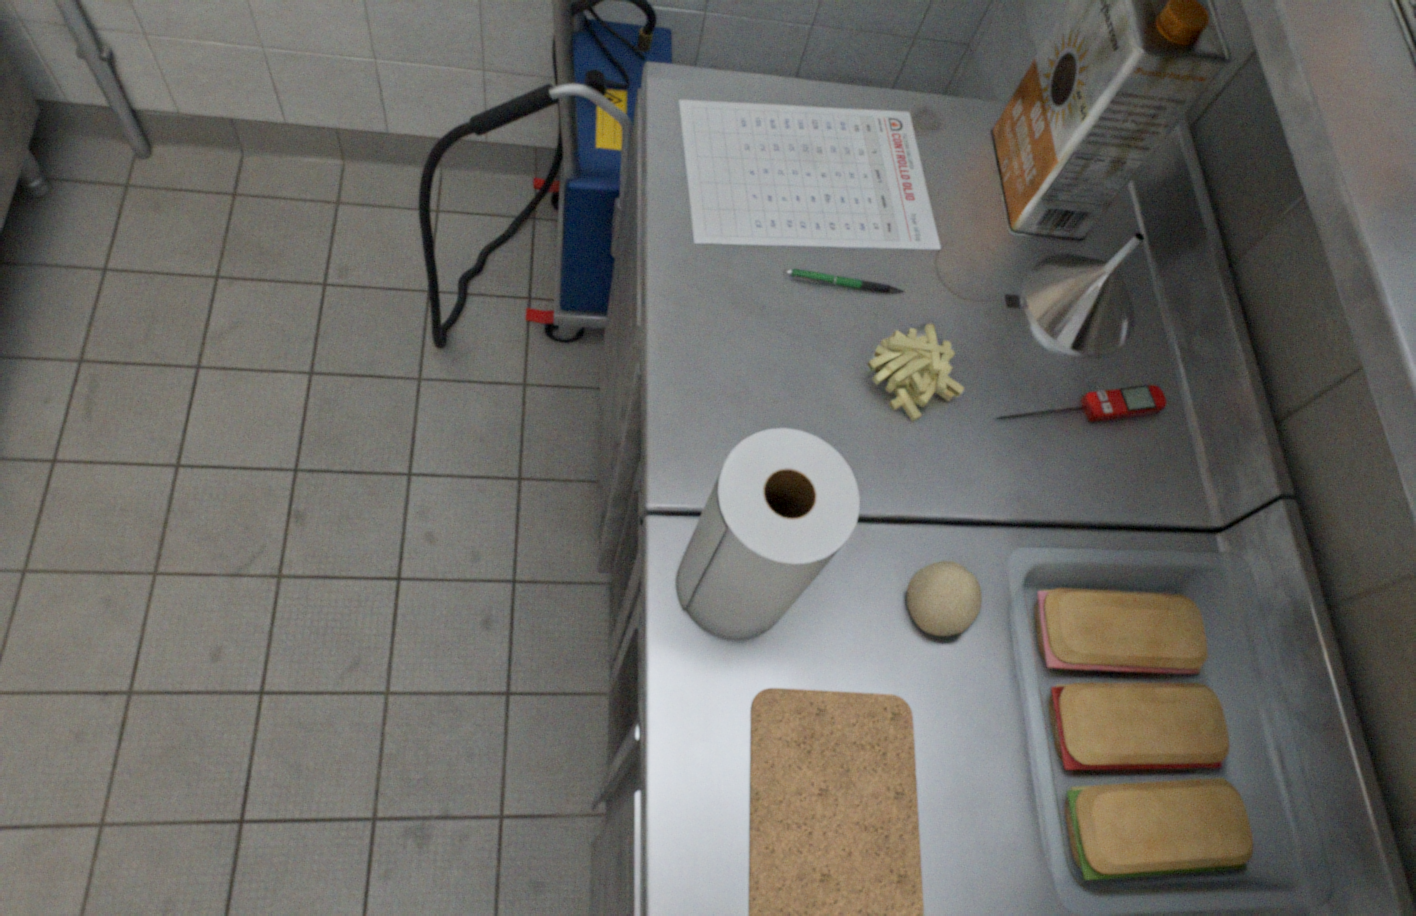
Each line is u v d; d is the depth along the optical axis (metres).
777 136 1.217
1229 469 1.088
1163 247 1.224
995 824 0.923
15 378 1.845
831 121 1.243
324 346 1.979
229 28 1.834
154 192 2.053
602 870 1.283
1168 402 1.158
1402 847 0.890
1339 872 0.917
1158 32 0.975
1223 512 1.095
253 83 1.955
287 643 1.739
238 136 2.084
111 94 1.916
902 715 0.947
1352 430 0.964
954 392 1.086
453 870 1.640
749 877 0.864
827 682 0.951
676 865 0.861
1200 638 0.987
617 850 1.077
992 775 0.942
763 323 1.104
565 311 1.937
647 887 0.851
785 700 0.933
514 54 1.911
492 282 2.105
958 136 1.273
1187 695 0.959
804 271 1.130
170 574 1.753
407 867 1.630
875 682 0.959
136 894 1.550
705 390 1.056
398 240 2.108
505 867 1.655
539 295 2.113
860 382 1.095
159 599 1.731
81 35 1.789
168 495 1.807
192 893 1.563
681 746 0.903
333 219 2.101
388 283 2.062
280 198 2.100
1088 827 0.897
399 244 2.104
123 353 1.901
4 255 1.940
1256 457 1.047
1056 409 1.126
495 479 1.929
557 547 1.895
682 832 0.873
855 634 0.975
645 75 1.224
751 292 1.118
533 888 1.649
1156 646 0.974
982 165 1.260
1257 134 1.113
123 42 1.856
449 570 1.841
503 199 2.196
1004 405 1.116
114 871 1.557
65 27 1.823
